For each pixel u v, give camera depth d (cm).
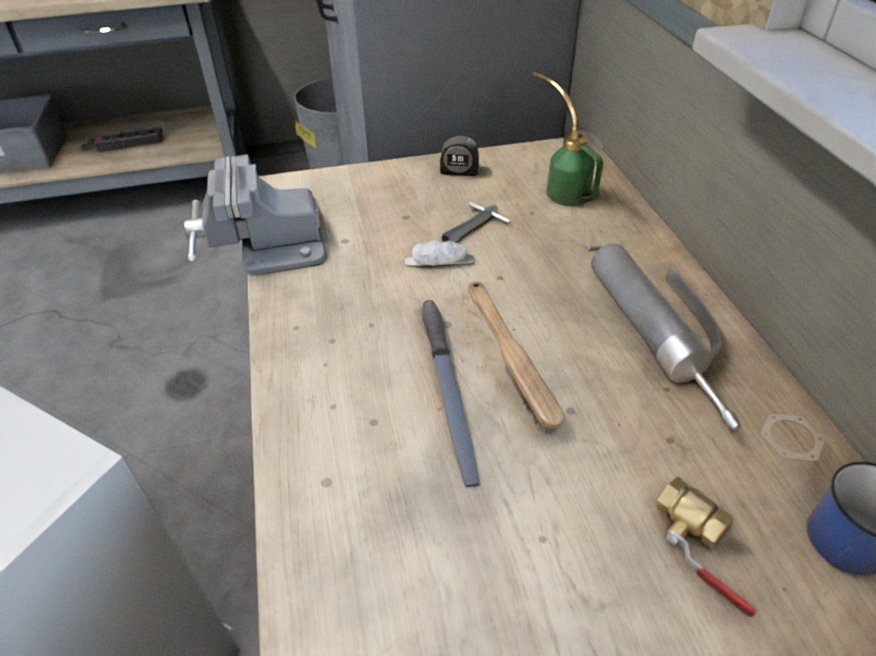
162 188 289.2
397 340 90.5
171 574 113.1
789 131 78.8
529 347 89.2
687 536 68.6
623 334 90.9
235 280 241.6
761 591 64.2
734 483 73.2
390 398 82.9
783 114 68.4
